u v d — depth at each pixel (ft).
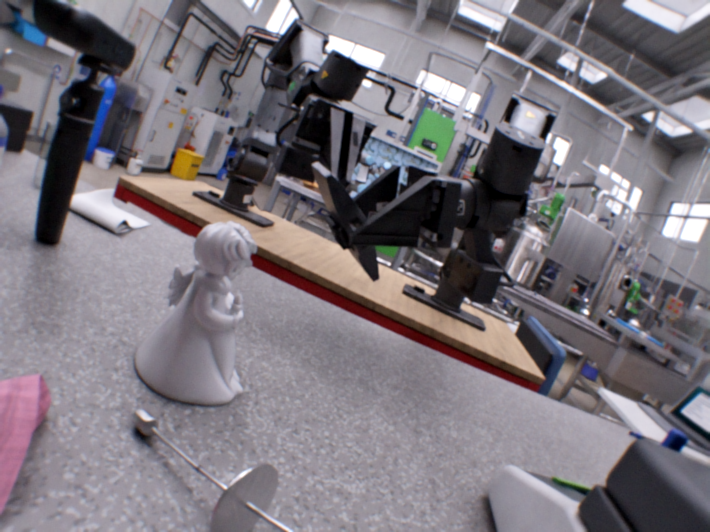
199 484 0.583
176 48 18.105
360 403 1.100
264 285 1.688
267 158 2.611
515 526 0.650
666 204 30.017
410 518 0.706
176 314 0.804
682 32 17.583
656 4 17.476
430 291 3.048
